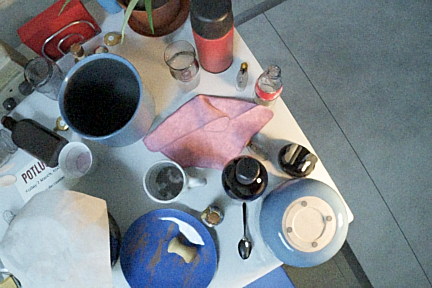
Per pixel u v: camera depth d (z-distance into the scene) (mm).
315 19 1573
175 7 740
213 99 760
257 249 714
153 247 720
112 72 711
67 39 770
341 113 1494
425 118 1470
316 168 734
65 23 718
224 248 718
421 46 1525
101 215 614
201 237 713
